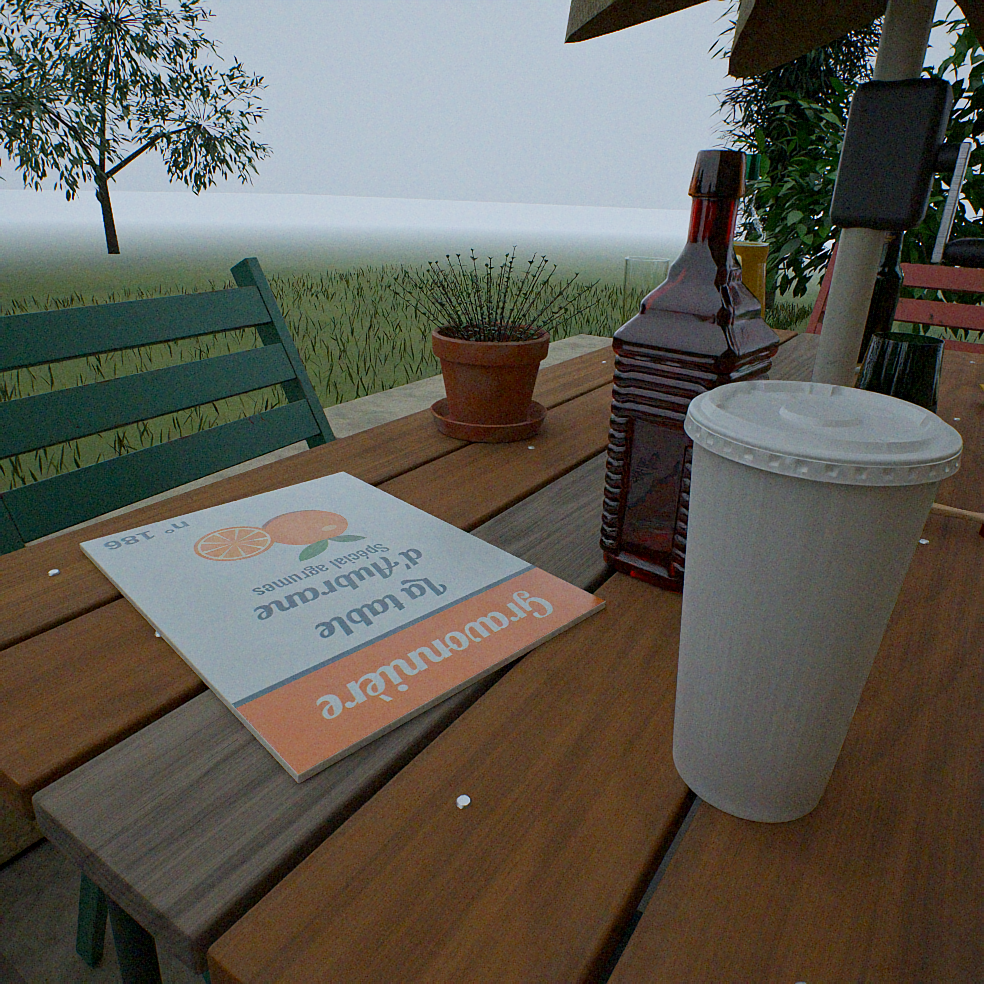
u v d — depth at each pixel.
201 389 0.839
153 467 0.769
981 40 0.772
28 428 0.680
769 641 0.257
